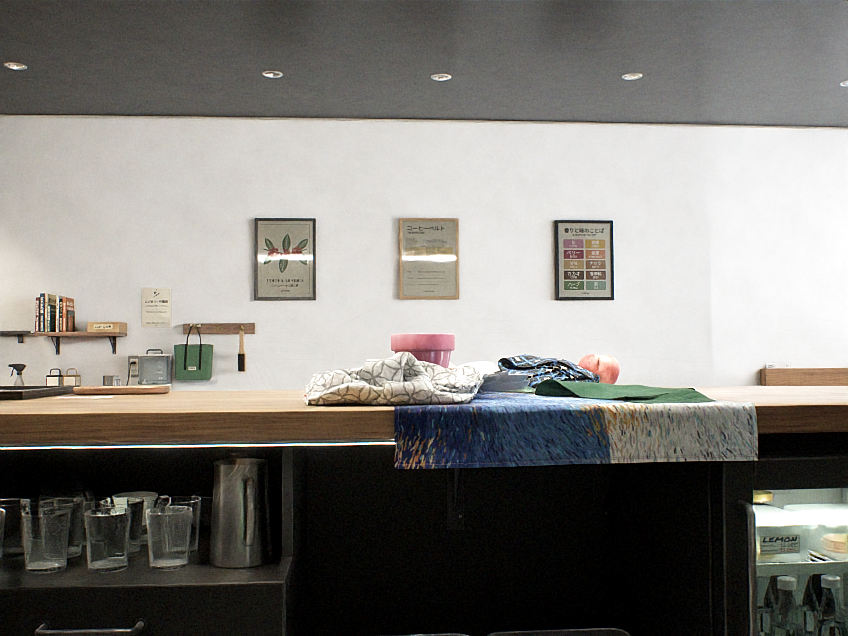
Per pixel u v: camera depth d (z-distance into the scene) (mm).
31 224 4670
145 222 4719
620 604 1788
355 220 4812
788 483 1293
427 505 1852
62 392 1796
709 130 4996
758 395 1591
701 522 1365
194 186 4748
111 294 4689
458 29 3517
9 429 1216
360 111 4692
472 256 4856
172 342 4705
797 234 5014
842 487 1300
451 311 4834
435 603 1845
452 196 4861
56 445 1245
